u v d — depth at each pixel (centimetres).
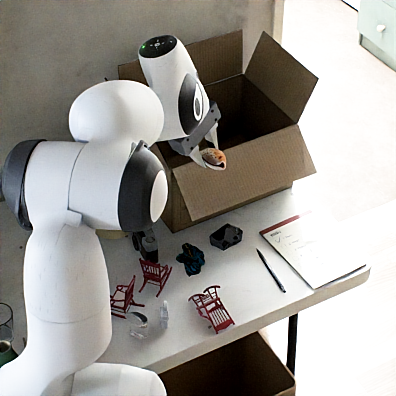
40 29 188.2
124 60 204.3
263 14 216.9
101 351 114.3
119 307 180.1
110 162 108.6
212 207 189.7
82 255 105.9
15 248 197.5
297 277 190.8
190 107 145.2
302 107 199.5
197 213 188.4
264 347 221.9
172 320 181.6
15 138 202.4
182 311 183.5
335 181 328.1
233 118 224.3
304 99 199.0
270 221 204.2
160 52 146.4
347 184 326.8
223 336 180.1
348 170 333.0
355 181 328.1
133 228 109.8
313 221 203.1
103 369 121.6
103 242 199.0
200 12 206.8
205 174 190.4
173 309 183.9
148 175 108.1
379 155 339.8
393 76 381.0
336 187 325.5
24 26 185.8
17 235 200.6
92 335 111.5
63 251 105.2
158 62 146.2
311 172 199.3
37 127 203.6
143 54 147.7
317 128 352.8
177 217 198.3
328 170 333.0
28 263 107.2
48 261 105.1
